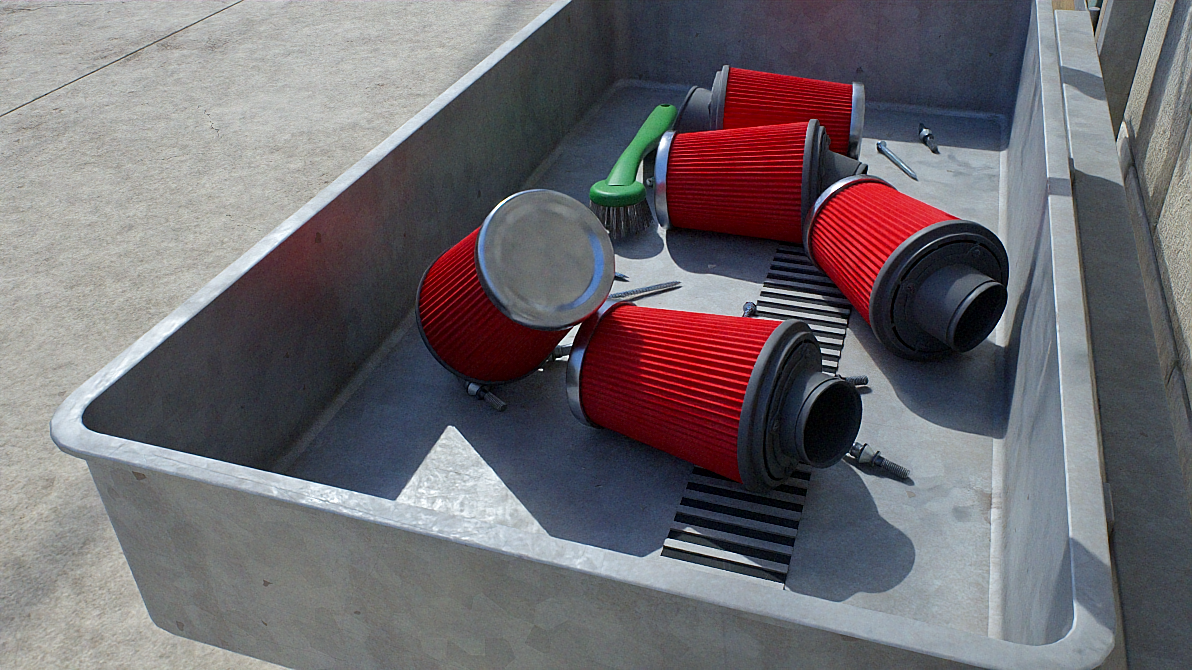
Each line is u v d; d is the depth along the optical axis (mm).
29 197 1609
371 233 606
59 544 972
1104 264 728
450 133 685
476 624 378
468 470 544
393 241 634
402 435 570
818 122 713
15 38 2299
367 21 2328
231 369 498
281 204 1562
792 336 493
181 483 390
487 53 2119
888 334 588
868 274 589
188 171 1673
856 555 486
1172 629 462
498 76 745
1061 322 439
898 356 604
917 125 909
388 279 635
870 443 553
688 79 994
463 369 579
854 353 623
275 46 2198
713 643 340
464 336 549
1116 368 625
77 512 1008
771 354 479
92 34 2307
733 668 344
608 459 548
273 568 402
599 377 525
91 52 2200
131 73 2080
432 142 662
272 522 385
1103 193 820
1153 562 495
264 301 515
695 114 796
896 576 474
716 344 498
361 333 614
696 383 492
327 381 585
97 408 418
